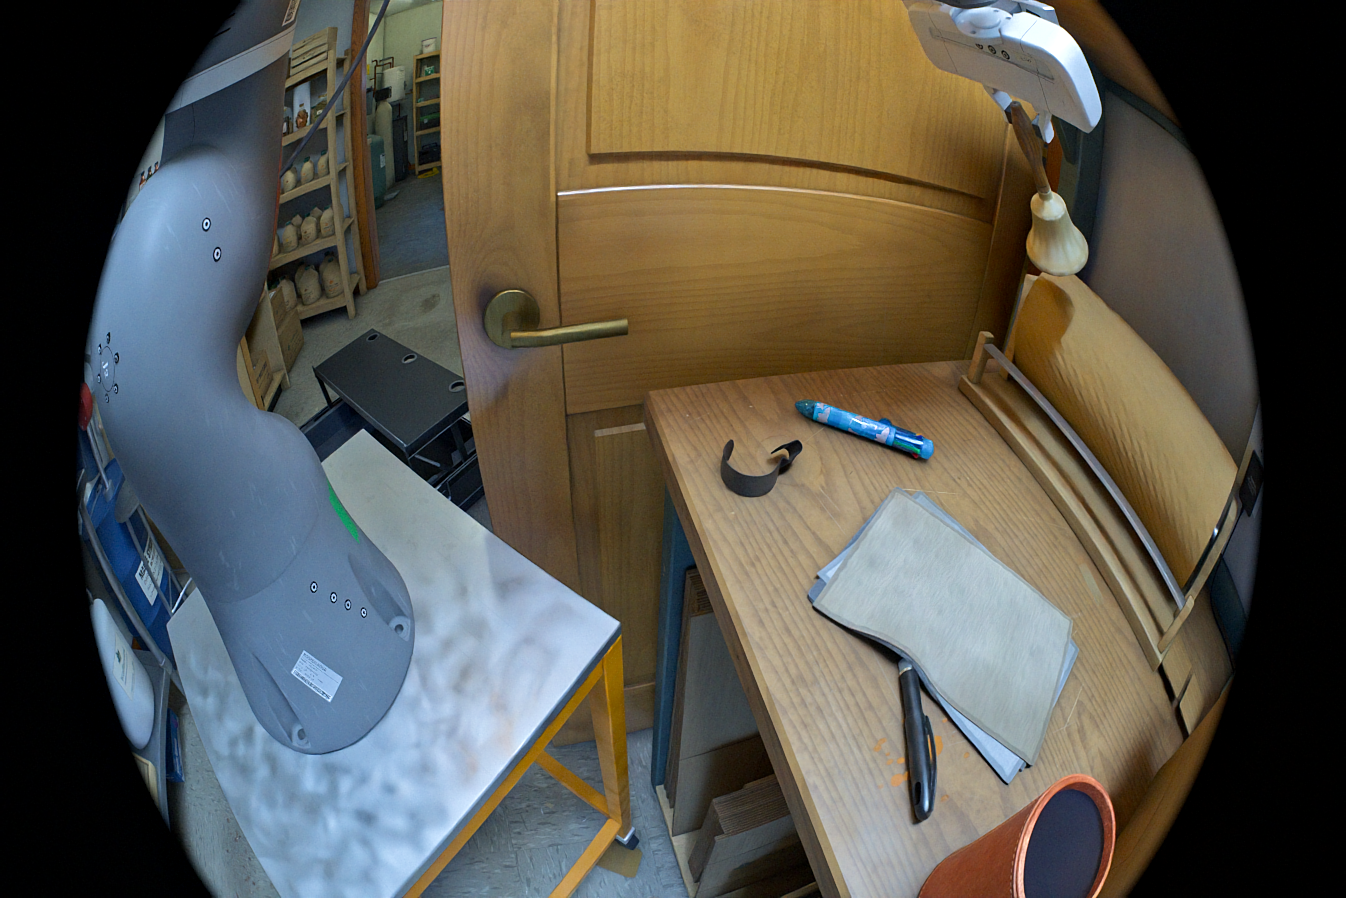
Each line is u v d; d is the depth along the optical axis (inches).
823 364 27.46
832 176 21.50
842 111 19.37
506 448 24.80
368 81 167.01
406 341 95.00
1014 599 13.60
